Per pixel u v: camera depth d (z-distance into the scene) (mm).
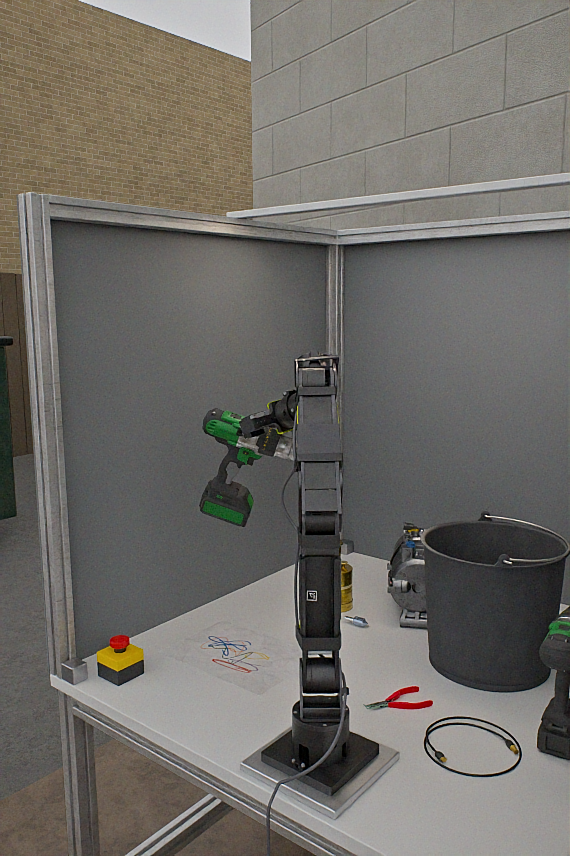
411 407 2038
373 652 1592
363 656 1575
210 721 1334
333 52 2658
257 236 1811
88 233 1476
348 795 1109
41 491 1436
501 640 1397
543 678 1456
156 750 1342
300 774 1096
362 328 2105
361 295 2092
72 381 1482
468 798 1121
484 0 2075
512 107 2031
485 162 2128
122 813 2181
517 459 1864
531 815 1083
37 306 1360
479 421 1915
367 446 2149
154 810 2193
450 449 1980
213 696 1419
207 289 1751
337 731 1105
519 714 1348
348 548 2208
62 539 1457
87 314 1494
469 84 2150
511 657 1405
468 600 1403
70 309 1462
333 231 2054
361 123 2568
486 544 1641
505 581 1369
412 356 2015
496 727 1308
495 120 2084
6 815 2176
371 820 1075
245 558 1962
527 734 1286
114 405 1571
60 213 1377
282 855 2009
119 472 1600
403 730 1301
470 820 1074
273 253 1925
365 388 2126
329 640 1166
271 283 1931
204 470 1806
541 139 1963
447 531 1621
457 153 2214
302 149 2876
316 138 2793
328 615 1213
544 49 1929
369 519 2181
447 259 1910
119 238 1537
